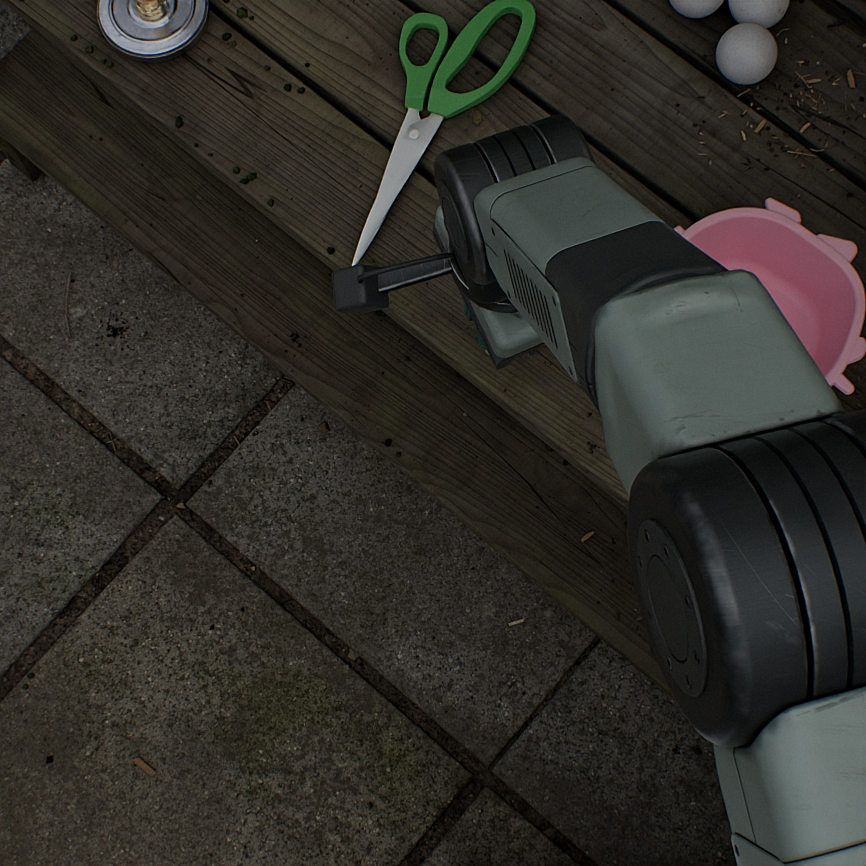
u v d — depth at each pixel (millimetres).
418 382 1617
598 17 1144
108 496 1863
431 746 1770
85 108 1718
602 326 582
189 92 1139
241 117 1132
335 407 1613
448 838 1742
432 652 1799
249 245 1666
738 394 546
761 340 564
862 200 1097
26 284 1943
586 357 606
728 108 1120
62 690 1803
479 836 1741
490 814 1748
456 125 1124
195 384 1899
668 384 551
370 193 1112
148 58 1139
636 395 558
